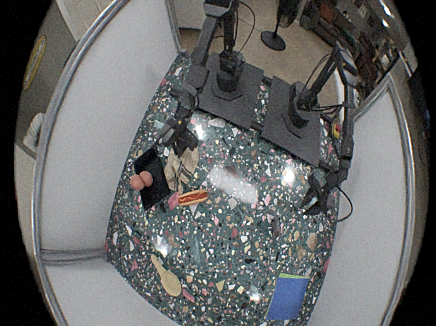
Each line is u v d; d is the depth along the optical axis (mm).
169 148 680
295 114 610
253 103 698
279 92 720
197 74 379
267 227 586
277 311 469
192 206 612
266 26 2191
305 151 634
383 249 167
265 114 724
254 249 563
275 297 492
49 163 157
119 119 543
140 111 691
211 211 607
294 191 623
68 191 274
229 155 669
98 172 465
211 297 507
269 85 768
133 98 600
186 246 568
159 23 554
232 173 648
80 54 190
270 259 549
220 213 605
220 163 660
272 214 600
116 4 240
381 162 293
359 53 1717
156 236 575
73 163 298
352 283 278
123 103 539
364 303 145
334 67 335
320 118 727
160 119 723
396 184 169
